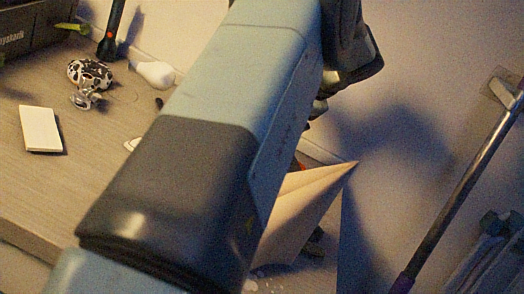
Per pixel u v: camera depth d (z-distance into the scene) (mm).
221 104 255
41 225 528
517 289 1013
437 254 1021
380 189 981
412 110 889
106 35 888
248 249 245
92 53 918
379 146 938
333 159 958
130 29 951
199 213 205
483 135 879
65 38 909
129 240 193
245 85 263
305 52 294
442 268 1034
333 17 324
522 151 875
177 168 226
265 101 254
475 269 982
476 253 942
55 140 636
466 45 814
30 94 719
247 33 300
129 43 965
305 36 297
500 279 1012
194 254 193
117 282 182
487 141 756
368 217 1019
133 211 200
